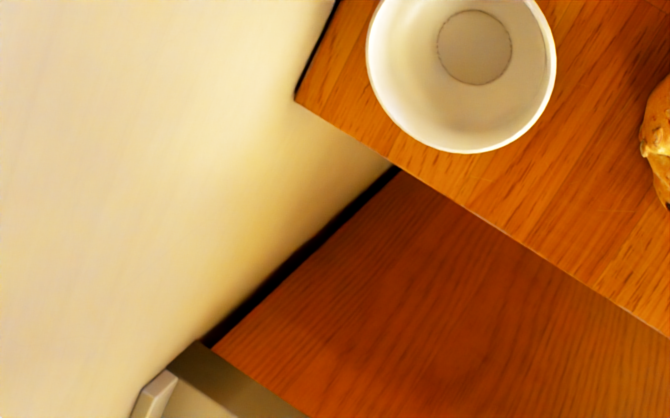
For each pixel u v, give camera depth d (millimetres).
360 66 490
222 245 569
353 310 755
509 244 956
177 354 628
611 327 907
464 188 491
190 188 454
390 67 459
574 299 921
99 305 432
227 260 602
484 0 442
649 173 450
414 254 863
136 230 419
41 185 310
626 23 430
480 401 727
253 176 542
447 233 920
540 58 436
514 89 450
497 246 942
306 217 751
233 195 528
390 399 685
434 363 743
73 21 268
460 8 451
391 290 800
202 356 640
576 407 773
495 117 455
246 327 684
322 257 797
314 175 686
